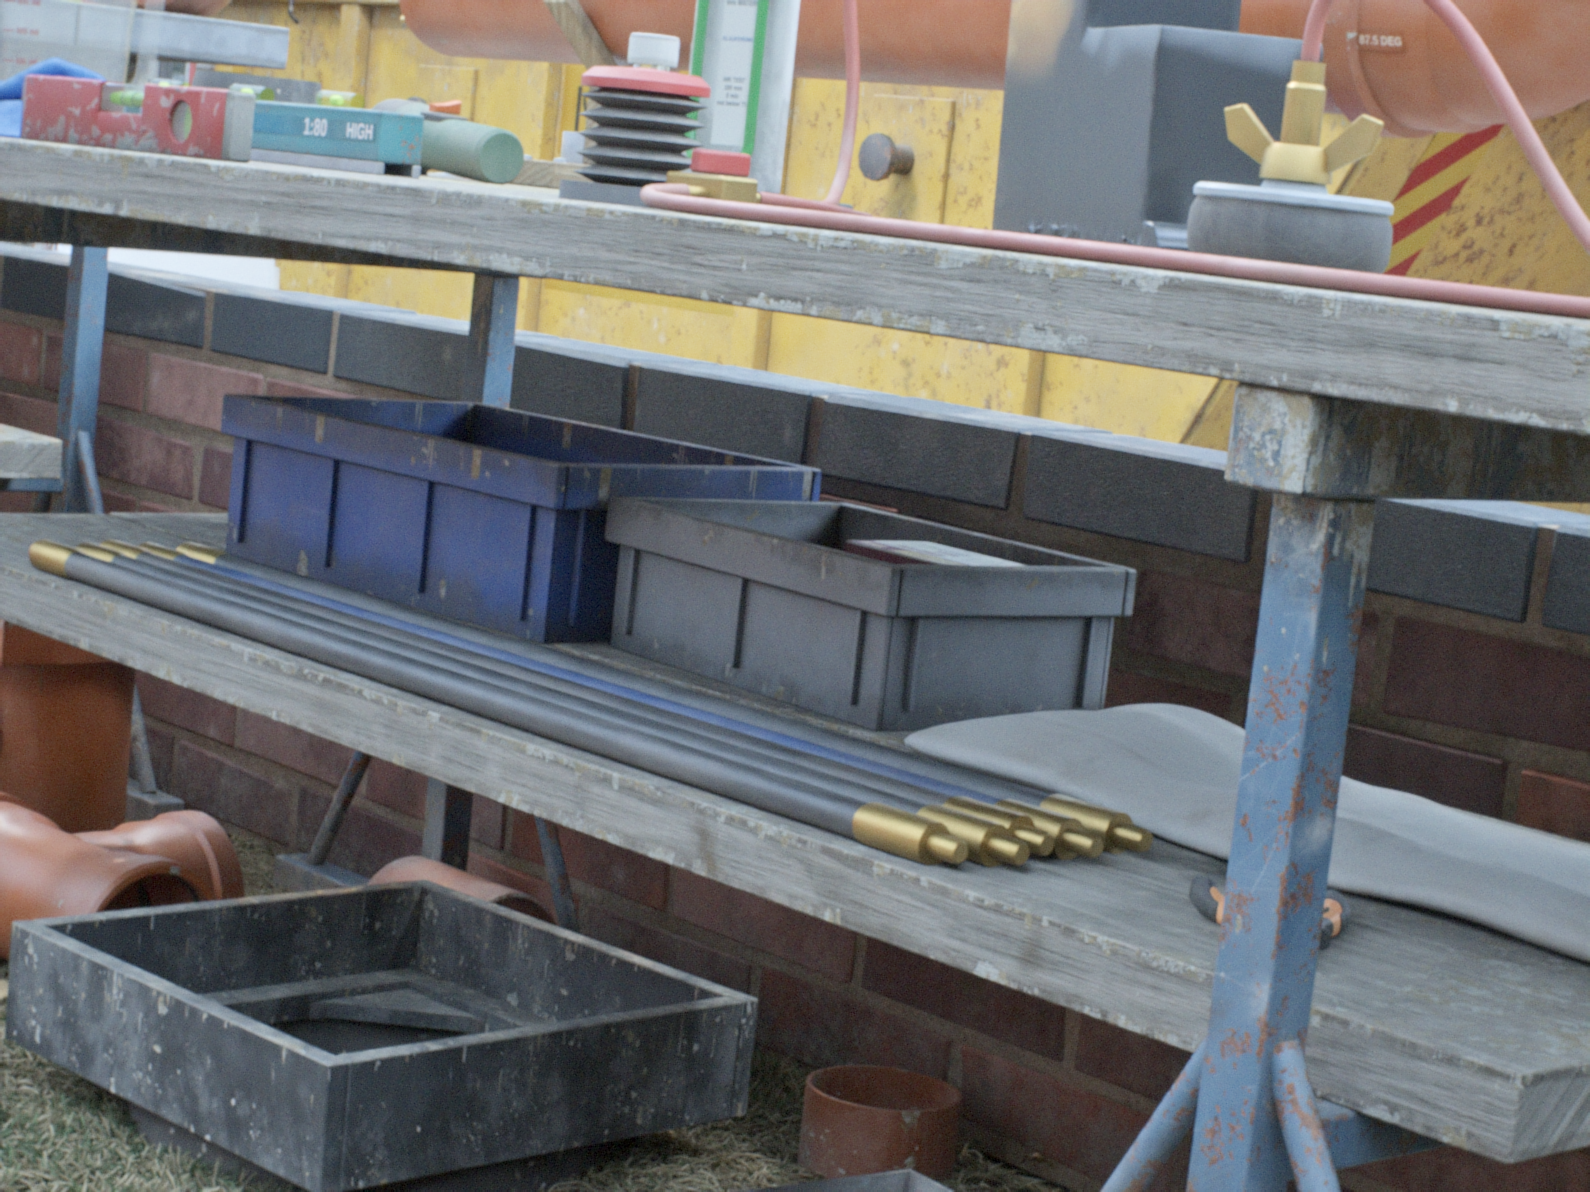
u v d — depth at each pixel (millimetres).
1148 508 2134
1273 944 1220
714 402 2476
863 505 2348
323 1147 1906
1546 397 1085
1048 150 1647
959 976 2277
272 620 1919
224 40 2881
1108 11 1604
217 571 2111
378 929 2370
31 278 3326
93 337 3122
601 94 1605
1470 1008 1316
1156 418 4530
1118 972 1376
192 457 3081
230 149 1829
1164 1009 1356
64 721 2668
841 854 1511
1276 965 1222
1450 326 1116
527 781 1700
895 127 4915
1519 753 1912
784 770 1607
